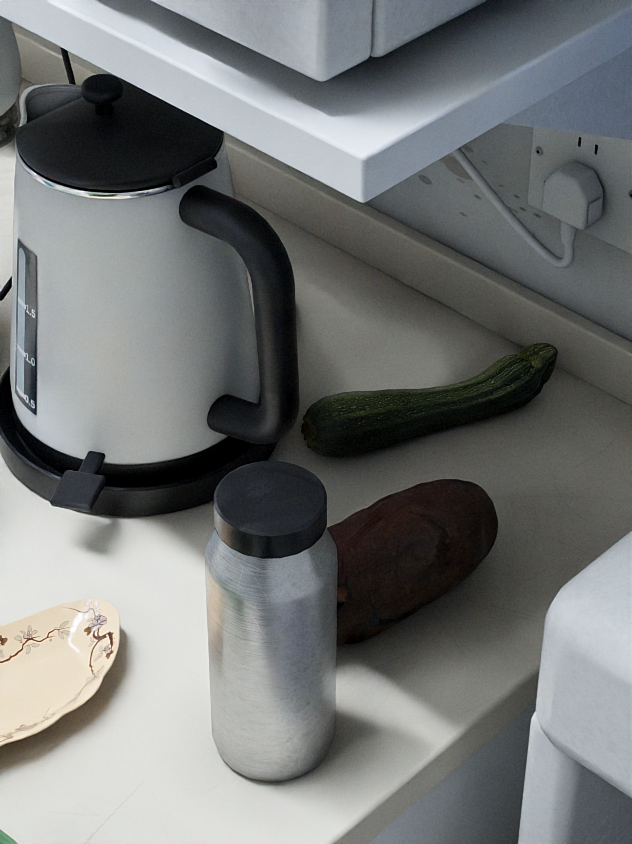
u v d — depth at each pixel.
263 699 0.996
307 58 0.774
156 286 1.124
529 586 1.155
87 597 1.146
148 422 1.171
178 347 1.150
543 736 0.947
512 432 1.263
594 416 1.276
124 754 1.055
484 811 1.164
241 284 1.180
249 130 0.806
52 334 1.151
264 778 1.035
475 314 1.349
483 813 1.164
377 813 1.034
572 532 1.191
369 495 1.216
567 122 0.945
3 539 1.184
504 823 1.195
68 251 1.114
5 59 1.203
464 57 0.825
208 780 1.041
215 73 0.814
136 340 1.140
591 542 1.184
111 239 1.103
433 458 1.243
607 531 1.192
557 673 0.909
